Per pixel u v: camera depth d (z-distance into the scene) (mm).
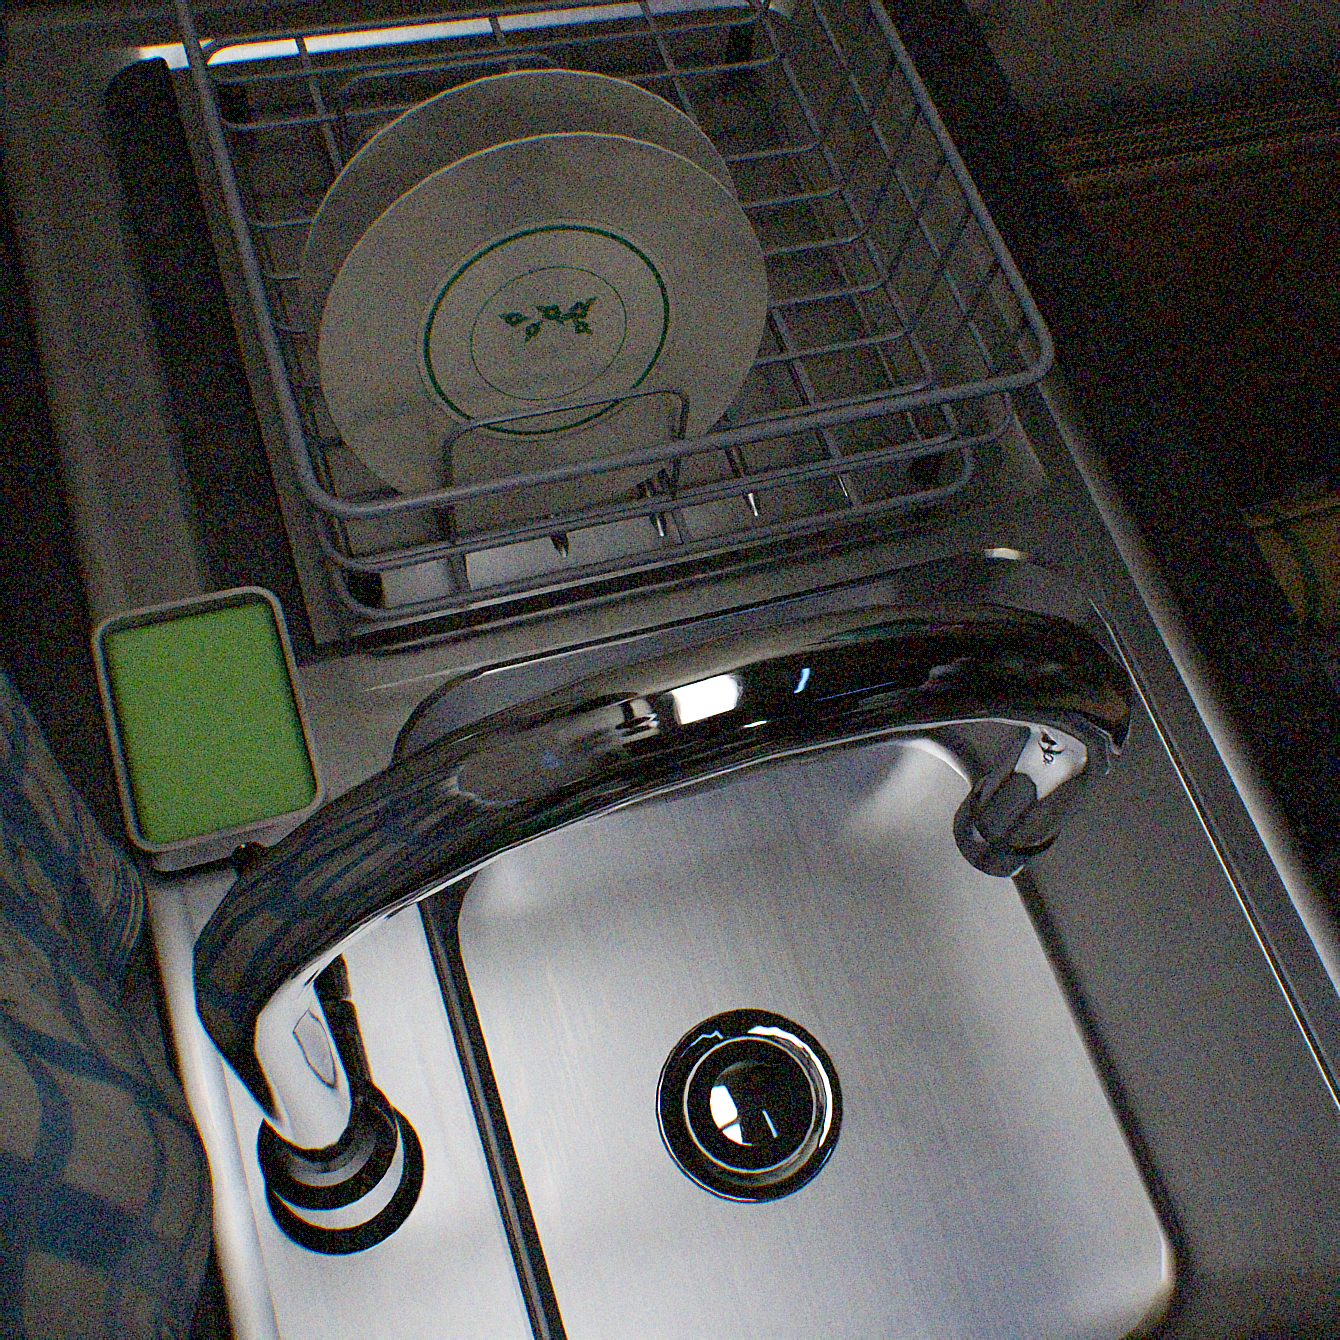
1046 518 723
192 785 571
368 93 775
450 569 663
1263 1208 682
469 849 255
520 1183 712
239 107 739
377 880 258
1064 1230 747
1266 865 661
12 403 657
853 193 803
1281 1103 654
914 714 271
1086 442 746
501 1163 657
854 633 265
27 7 751
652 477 702
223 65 766
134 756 572
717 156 592
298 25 778
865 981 785
